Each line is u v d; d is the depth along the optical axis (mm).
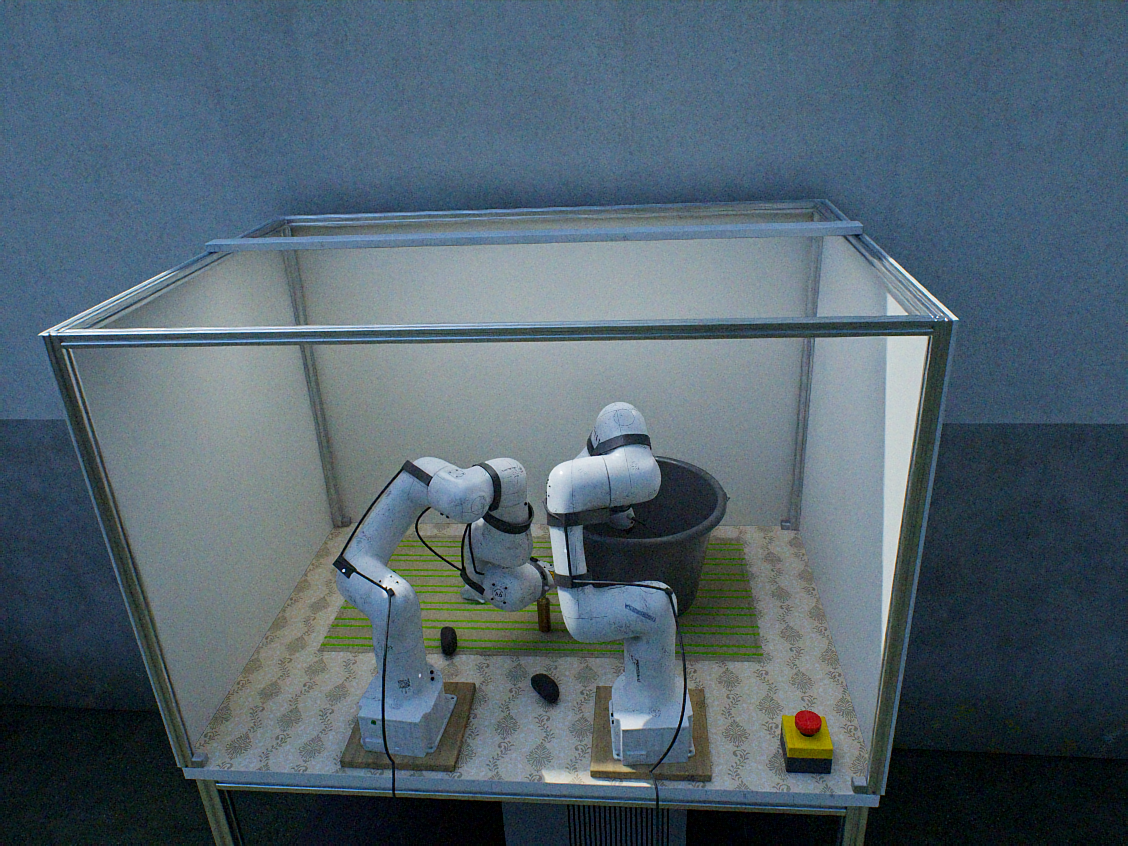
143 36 1688
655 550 1507
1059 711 2130
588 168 1699
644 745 1296
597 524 1792
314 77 1684
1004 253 1678
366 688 1523
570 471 1242
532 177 1719
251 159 1768
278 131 1738
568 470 1243
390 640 1305
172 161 1789
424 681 1371
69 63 1727
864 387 1341
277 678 1559
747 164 1662
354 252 1770
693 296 1743
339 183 1769
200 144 1767
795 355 1776
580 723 1421
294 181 1778
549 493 1252
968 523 1937
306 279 1805
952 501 1919
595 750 1344
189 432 1403
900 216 1671
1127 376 1754
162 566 1324
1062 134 1576
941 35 1531
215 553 1486
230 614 1538
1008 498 1900
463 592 1755
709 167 1672
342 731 1430
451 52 1636
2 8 1696
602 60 1612
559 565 1241
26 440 2136
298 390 1842
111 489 1169
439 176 1739
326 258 1781
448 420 1916
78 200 1850
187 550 1396
